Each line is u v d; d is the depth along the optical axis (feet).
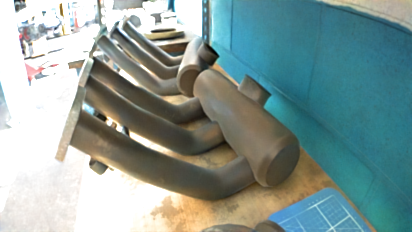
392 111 0.865
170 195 1.215
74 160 5.538
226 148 1.559
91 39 4.028
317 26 1.329
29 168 5.108
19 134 6.469
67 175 5.044
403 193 0.798
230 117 1.389
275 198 1.174
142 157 0.883
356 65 1.073
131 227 1.029
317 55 1.397
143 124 1.235
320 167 1.357
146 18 5.819
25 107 7.046
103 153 0.777
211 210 1.129
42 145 6.019
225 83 1.647
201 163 1.436
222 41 3.037
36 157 5.524
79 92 0.695
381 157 0.956
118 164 0.826
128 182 1.288
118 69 2.240
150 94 1.634
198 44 2.657
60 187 4.684
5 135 6.372
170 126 1.358
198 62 2.100
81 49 3.374
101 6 2.586
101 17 2.647
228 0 2.624
